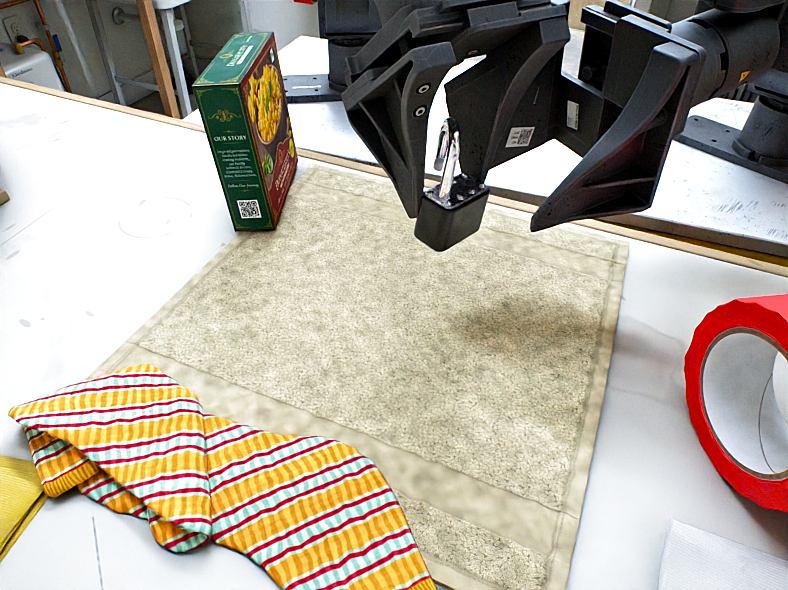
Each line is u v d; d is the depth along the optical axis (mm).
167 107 2237
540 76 373
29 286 442
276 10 2546
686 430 357
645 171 345
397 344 400
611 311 429
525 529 303
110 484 315
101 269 459
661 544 303
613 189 357
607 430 356
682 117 313
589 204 357
